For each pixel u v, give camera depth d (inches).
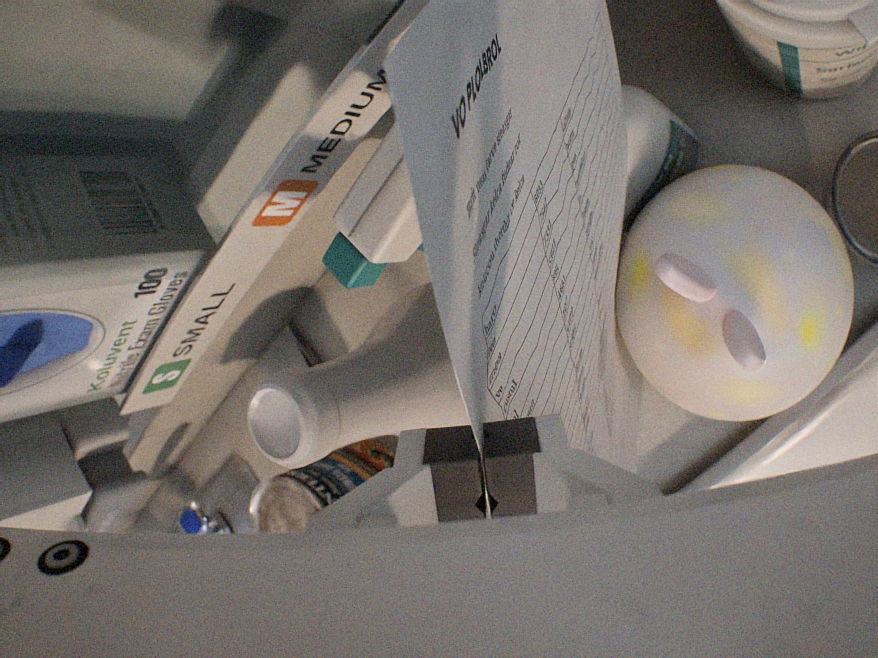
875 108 13.65
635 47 16.66
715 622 2.21
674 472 17.60
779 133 15.10
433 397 11.19
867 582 2.16
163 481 29.12
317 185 12.59
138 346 13.69
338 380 9.73
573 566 2.69
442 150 3.84
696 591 2.39
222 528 26.67
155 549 3.09
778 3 9.03
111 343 12.82
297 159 11.48
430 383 11.13
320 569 2.87
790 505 2.78
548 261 6.78
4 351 10.63
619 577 2.57
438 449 4.67
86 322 12.09
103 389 14.06
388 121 17.42
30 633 2.41
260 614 2.59
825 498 2.76
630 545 2.76
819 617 2.07
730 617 2.21
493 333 5.42
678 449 17.48
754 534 2.65
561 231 7.18
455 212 4.17
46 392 12.41
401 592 2.67
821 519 2.62
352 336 22.49
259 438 9.44
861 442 14.72
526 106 5.98
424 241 3.50
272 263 19.81
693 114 16.18
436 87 3.68
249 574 2.87
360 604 2.62
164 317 13.50
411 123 3.25
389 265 21.42
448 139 3.97
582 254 7.99
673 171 14.06
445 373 11.33
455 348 4.11
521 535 2.96
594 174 8.61
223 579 2.84
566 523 3.01
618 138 10.47
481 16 4.63
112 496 15.18
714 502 2.94
